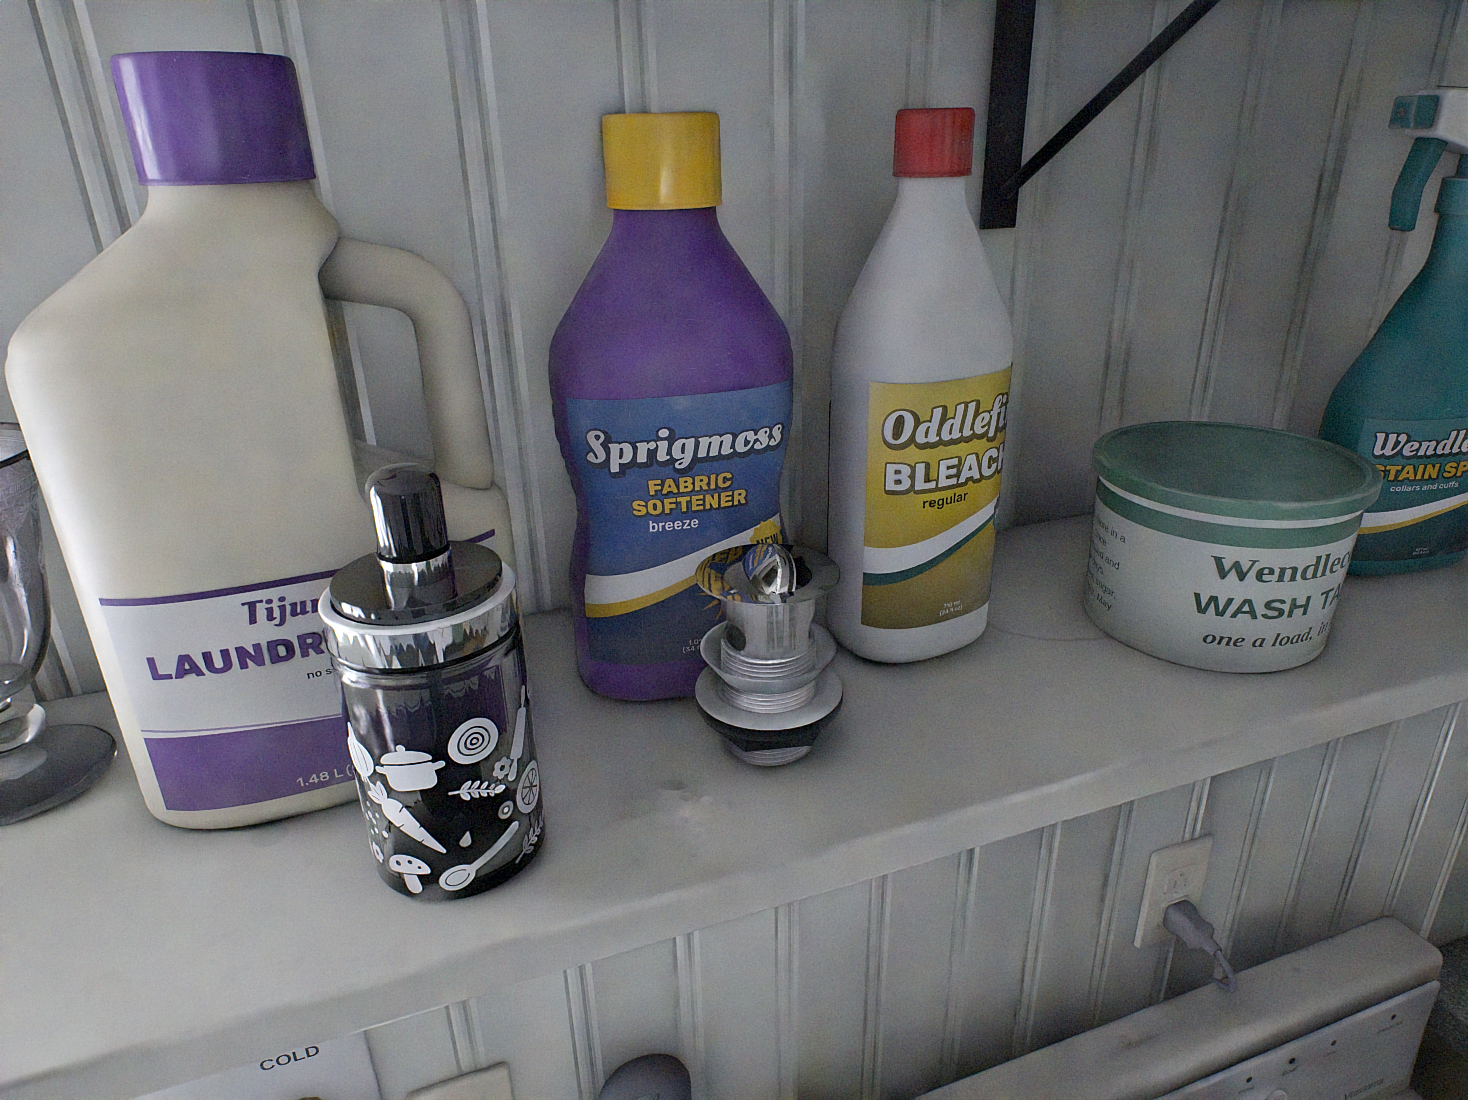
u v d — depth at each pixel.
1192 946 0.881
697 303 0.409
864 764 0.427
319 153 0.445
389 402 0.497
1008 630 0.536
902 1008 0.834
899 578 0.480
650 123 0.379
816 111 0.519
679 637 0.460
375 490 0.313
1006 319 0.458
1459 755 1.007
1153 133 0.599
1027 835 0.807
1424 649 0.508
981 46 0.539
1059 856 0.833
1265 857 0.948
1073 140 0.581
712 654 0.429
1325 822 0.963
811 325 0.565
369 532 0.368
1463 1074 1.062
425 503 0.317
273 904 0.356
